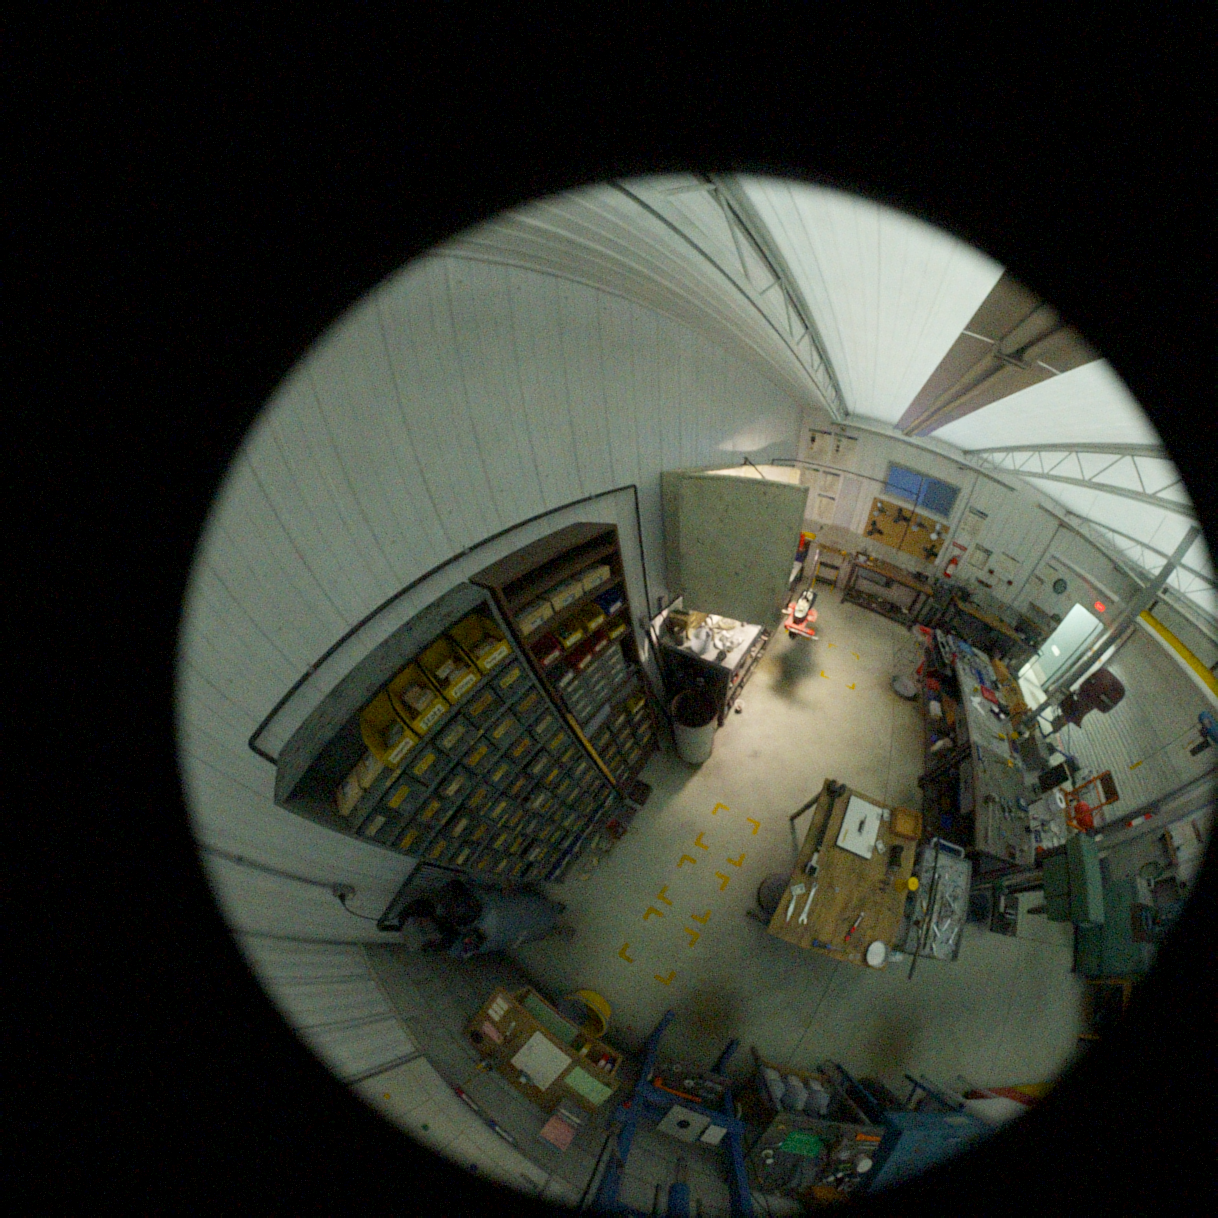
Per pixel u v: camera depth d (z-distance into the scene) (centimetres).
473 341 25.6
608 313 46.9
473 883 97.3
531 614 91.1
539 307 29.3
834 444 309.0
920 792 228.6
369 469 28.3
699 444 154.9
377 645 52.9
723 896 181.1
